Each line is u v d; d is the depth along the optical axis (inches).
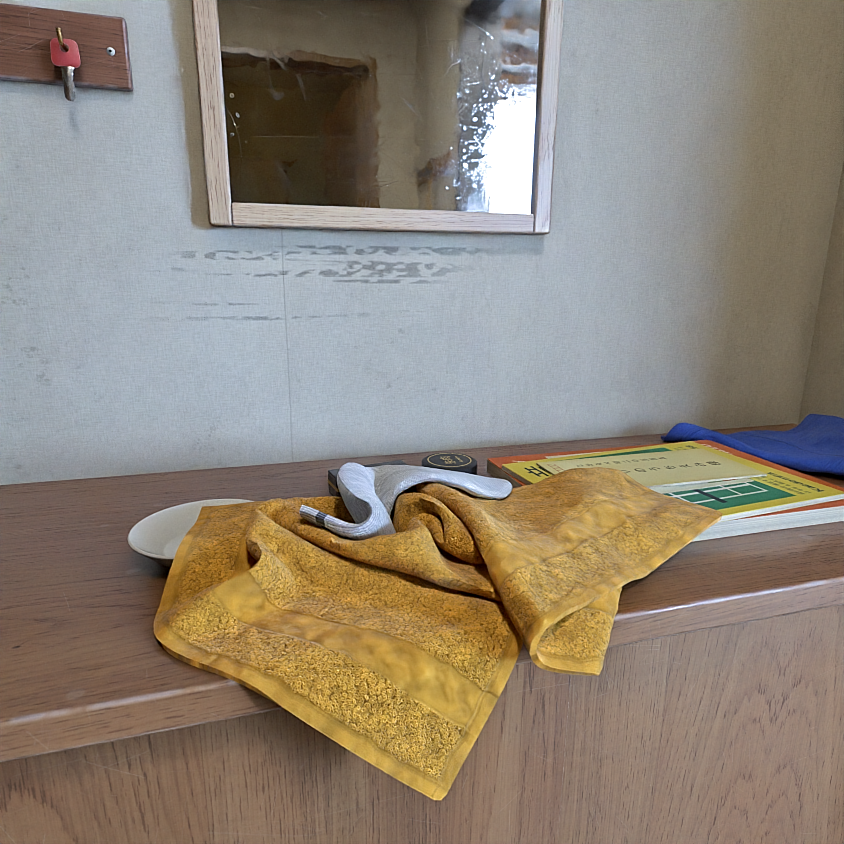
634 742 18.98
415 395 29.19
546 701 16.43
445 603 15.17
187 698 12.69
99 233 23.83
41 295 23.79
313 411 27.97
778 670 20.06
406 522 18.02
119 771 13.41
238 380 26.68
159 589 16.59
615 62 27.98
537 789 17.13
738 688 19.72
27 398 24.53
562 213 29.04
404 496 18.39
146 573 17.46
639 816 19.88
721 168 30.86
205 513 18.82
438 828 16.44
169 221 24.41
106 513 21.75
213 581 15.94
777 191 32.13
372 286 27.33
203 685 12.79
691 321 32.60
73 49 21.34
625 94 28.49
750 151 31.09
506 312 29.47
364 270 27.06
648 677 18.47
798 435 30.77
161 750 13.58
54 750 12.16
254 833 14.81
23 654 13.77
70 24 21.61
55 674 13.09
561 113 27.85
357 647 13.79
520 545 16.06
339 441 28.67
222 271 25.42
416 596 15.40
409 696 13.40
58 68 21.81
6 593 16.35
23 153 22.53
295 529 16.78
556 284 29.85
